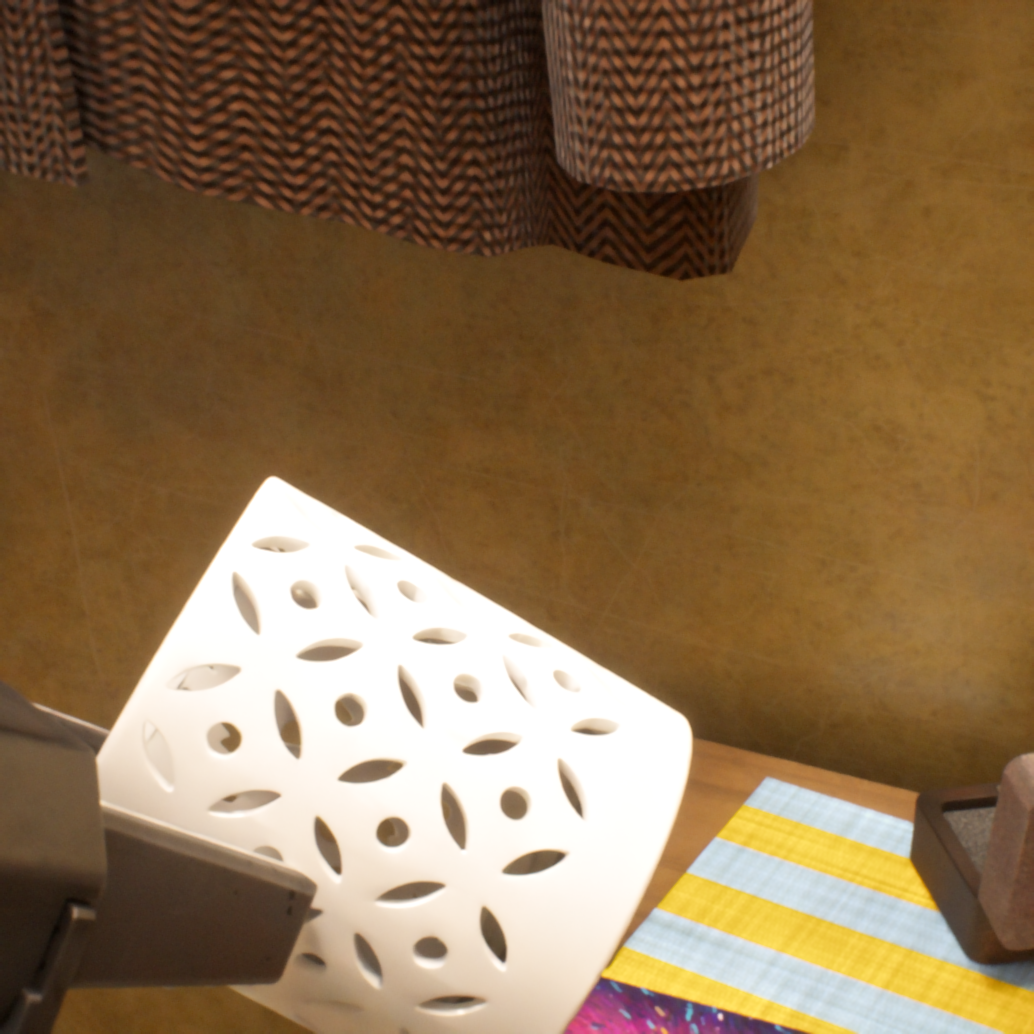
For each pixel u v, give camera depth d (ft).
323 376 2.709
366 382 2.684
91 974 1.156
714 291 2.423
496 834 1.277
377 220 2.009
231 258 2.690
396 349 2.643
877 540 2.472
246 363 2.752
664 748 1.356
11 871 1.024
